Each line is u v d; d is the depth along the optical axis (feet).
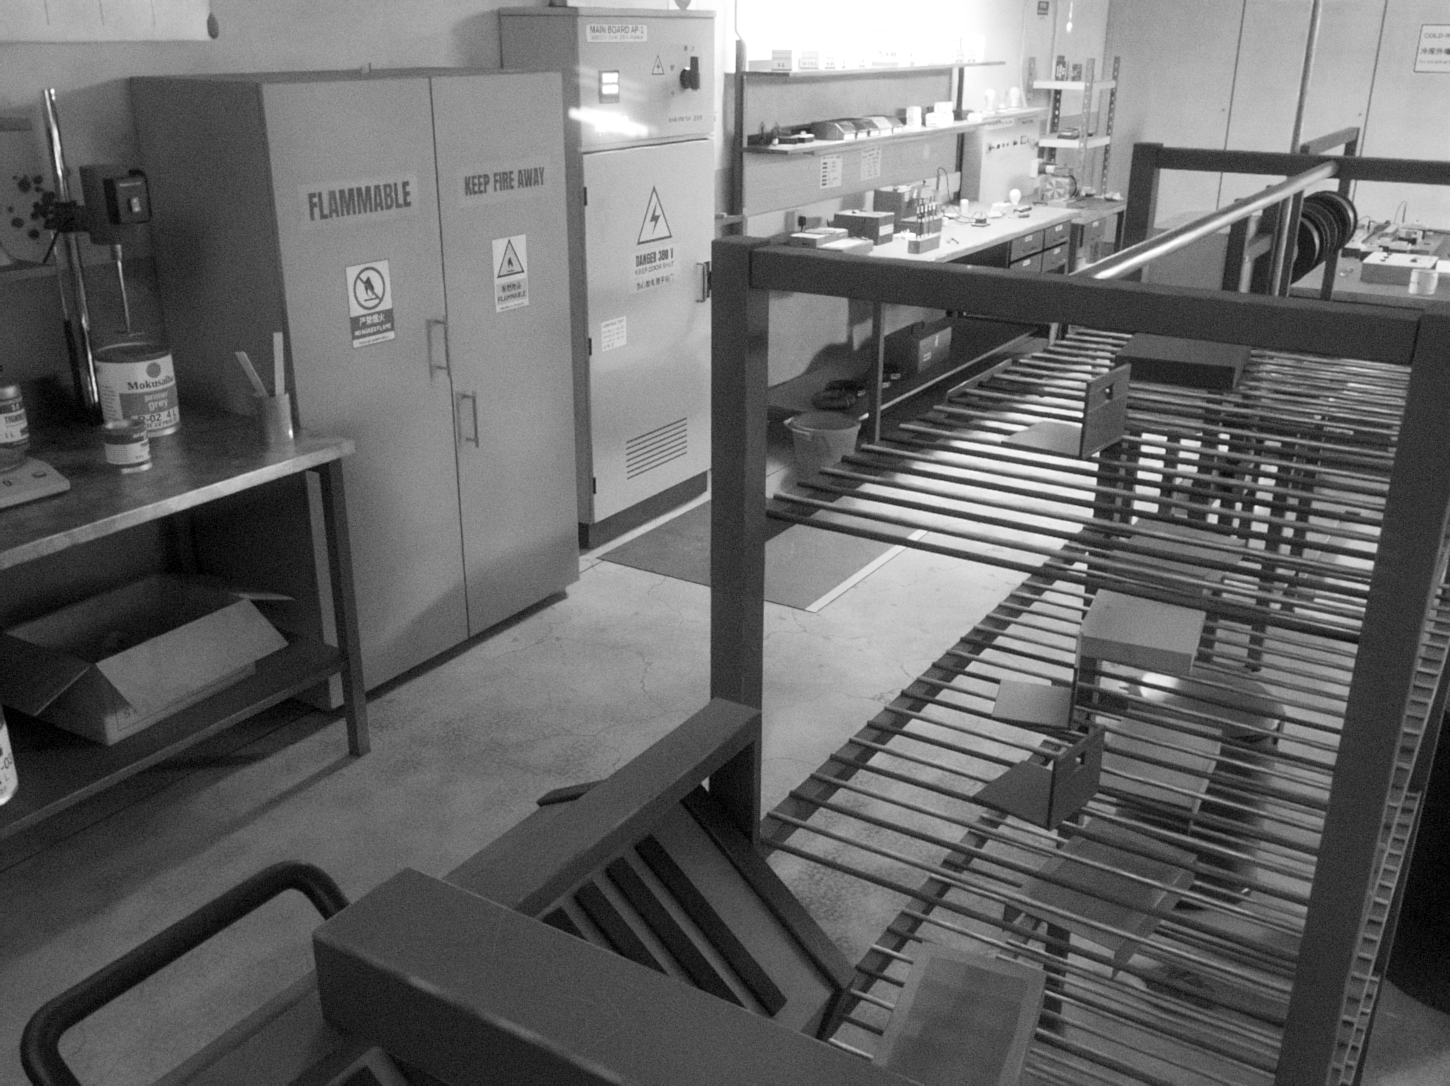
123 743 9.869
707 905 2.290
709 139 16.398
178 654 10.000
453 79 11.771
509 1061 1.450
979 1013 4.993
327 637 11.805
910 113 21.726
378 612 12.282
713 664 4.008
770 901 2.373
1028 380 5.417
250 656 10.328
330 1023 1.625
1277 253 11.592
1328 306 2.852
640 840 2.306
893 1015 4.983
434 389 12.329
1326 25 28.778
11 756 9.208
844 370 21.750
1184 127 30.898
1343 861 3.166
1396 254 17.984
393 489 12.135
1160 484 4.200
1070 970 5.463
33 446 10.360
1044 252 23.088
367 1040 1.588
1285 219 11.480
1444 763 8.251
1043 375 5.531
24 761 9.621
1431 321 2.725
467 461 12.904
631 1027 1.432
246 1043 1.593
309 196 10.698
